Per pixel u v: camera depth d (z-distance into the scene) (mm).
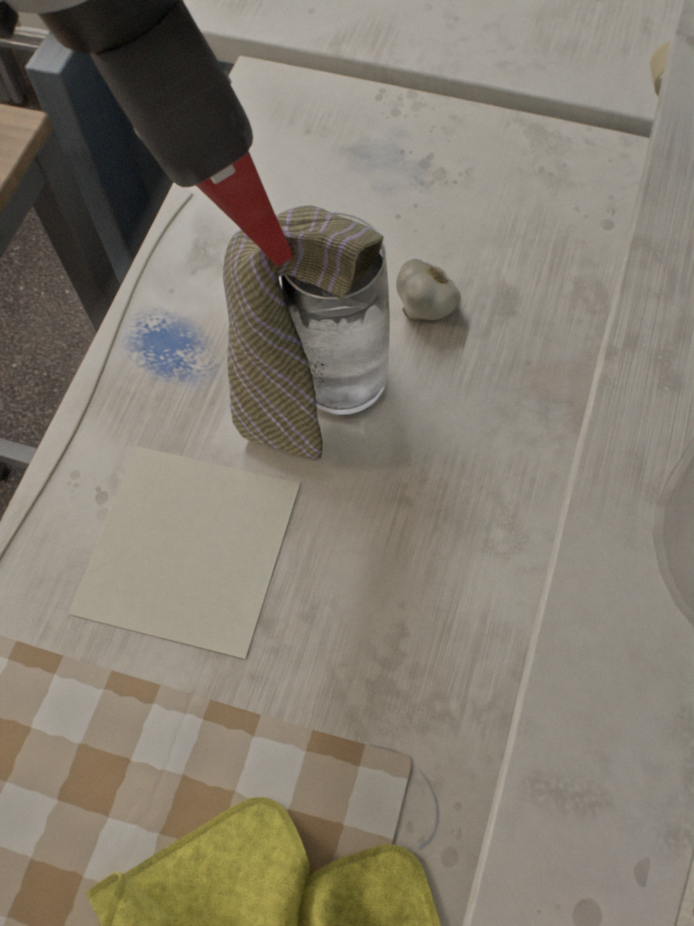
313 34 801
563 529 297
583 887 251
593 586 288
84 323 1776
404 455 621
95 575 591
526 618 569
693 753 265
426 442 625
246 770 536
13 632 578
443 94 788
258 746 542
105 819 527
